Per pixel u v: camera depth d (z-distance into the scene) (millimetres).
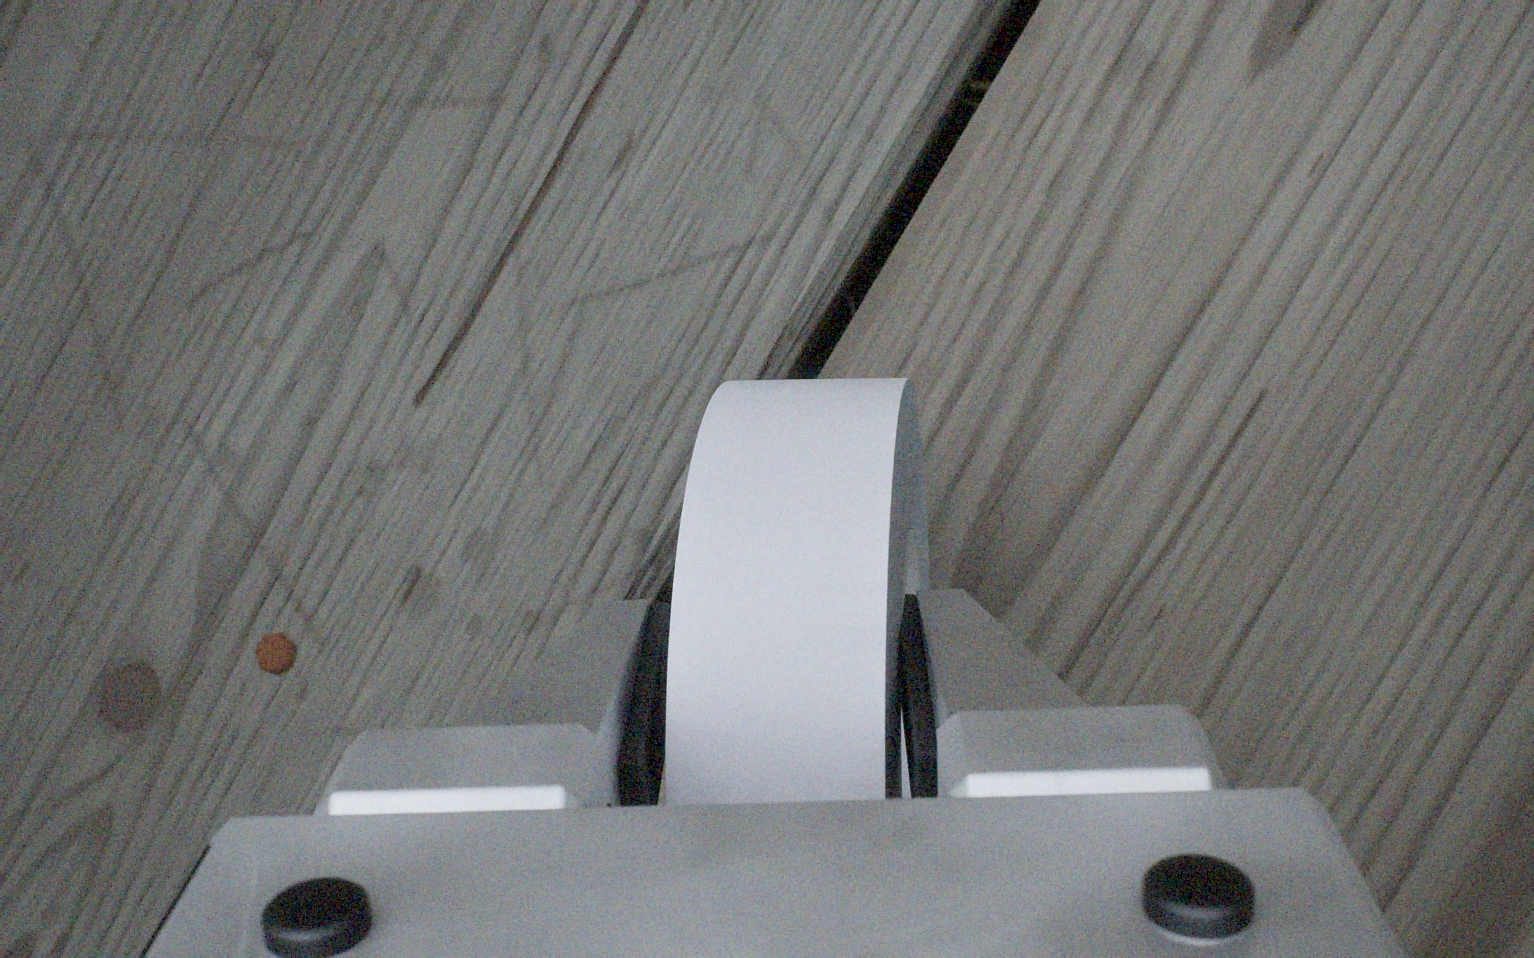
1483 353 205
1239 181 210
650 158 221
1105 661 211
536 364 223
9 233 236
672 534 221
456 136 225
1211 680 209
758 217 219
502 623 223
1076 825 102
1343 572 207
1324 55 208
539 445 223
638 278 221
